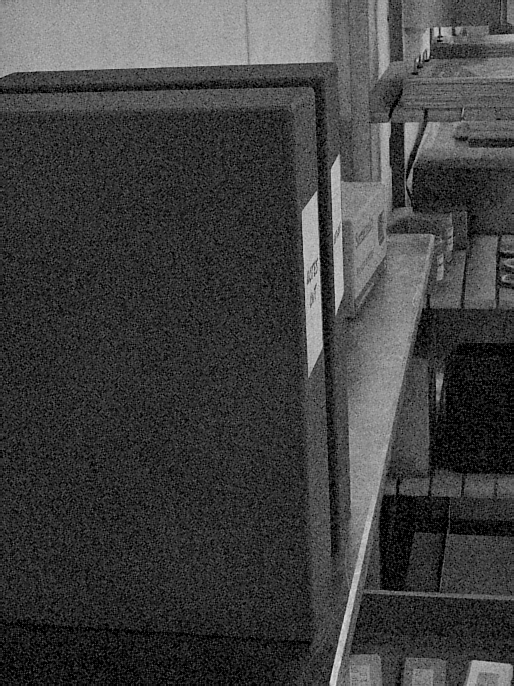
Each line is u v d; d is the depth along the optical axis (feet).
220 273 2.202
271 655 2.369
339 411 2.689
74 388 2.327
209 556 2.381
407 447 9.219
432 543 10.344
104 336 2.283
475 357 9.446
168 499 2.361
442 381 11.115
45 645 2.441
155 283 2.232
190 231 2.189
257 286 2.197
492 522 10.686
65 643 2.444
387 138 11.905
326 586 2.521
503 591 9.581
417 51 15.725
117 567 2.428
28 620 2.506
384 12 11.498
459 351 10.223
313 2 7.312
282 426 2.270
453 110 8.282
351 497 2.976
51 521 2.425
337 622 2.465
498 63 9.357
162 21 4.126
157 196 2.181
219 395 2.275
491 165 10.173
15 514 2.436
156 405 2.305
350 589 2.580
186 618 2.433
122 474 2.363
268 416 2.269
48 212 2.230
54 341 2.305
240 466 2.310
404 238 5.193
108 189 2.195
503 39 10.053
